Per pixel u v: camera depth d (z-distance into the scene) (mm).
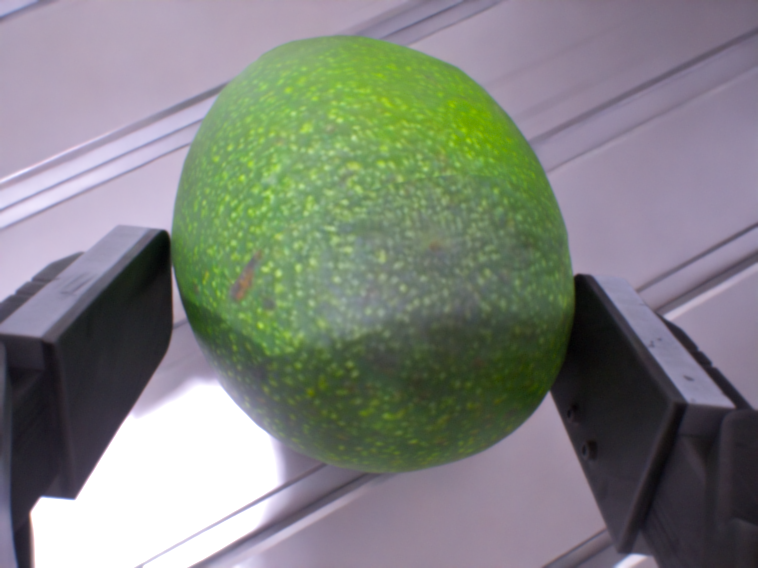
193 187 87
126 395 86
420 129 78
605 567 152
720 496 51
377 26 163
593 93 163
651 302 171
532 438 151
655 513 70
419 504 146
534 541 148
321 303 71
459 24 162
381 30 166
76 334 68
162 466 142
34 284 82
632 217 160
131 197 148
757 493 52
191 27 154
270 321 74
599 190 160
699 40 168
